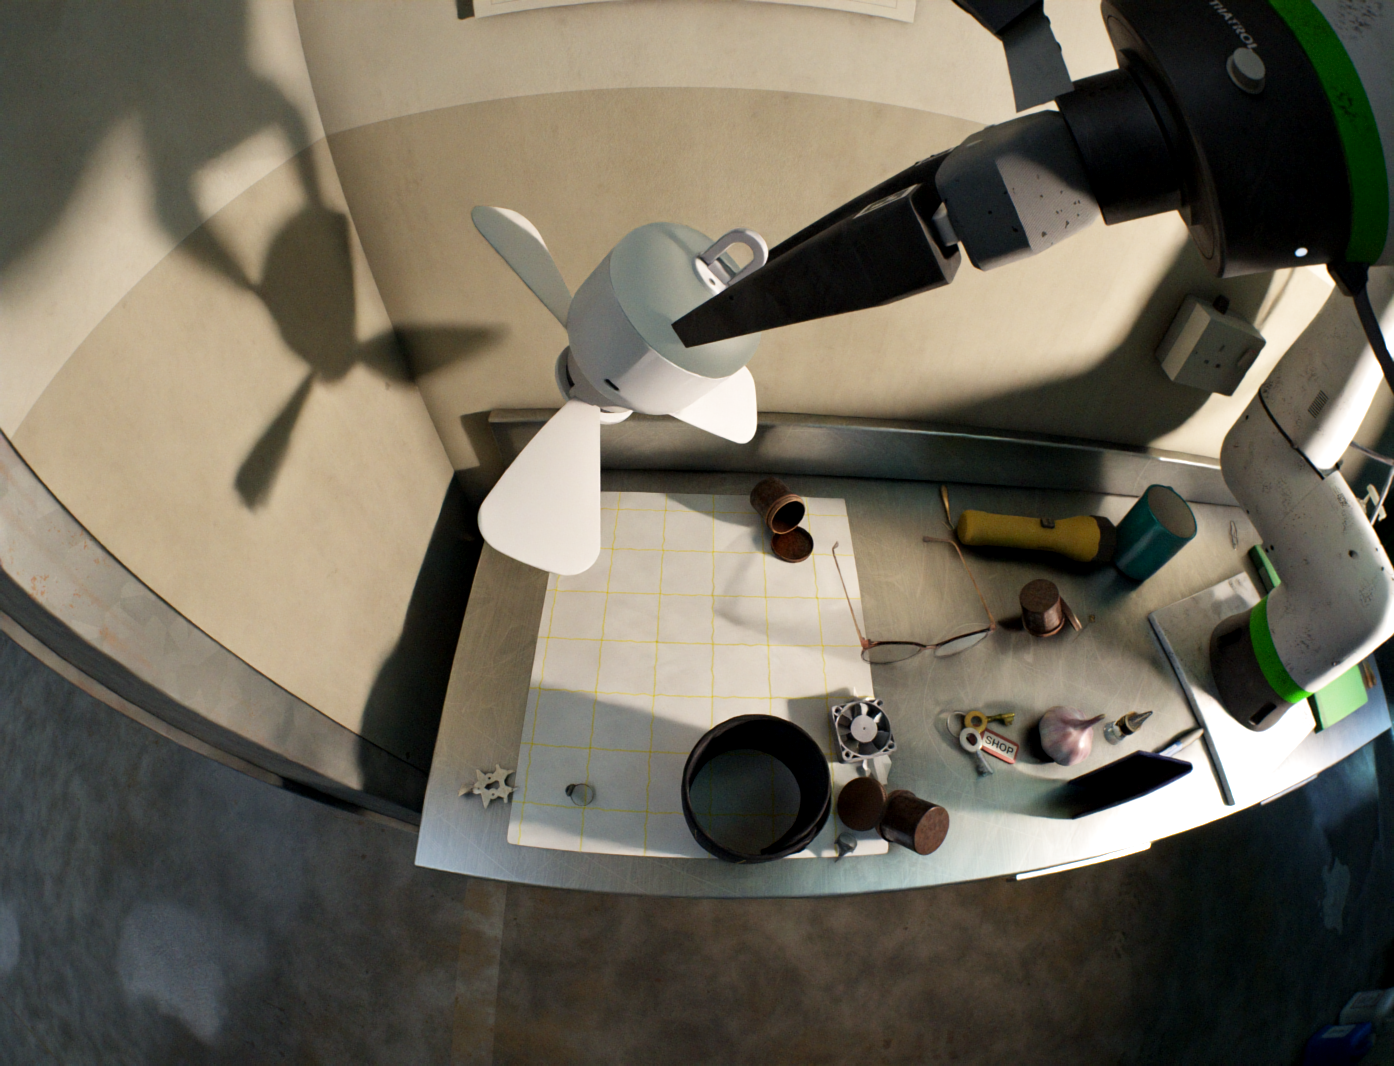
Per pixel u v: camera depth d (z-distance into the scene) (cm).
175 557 25.1
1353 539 27.3
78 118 10.4
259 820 115.1
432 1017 92.0
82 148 11.7
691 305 23.7
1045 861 38.2
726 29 28.1
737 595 54.2
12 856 82.2
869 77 30.0
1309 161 5.2
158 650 23.4
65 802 103.9
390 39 26.9
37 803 99.6
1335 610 28.8
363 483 46.8
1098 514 60.2
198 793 116.7
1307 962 64.4
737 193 38.7
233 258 26.8
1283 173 6.1
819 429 57.1
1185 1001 77.1
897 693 48.1
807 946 104.2
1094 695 46.8
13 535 13.3
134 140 15.2
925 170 18.8
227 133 22.4
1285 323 36.9
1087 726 40.3
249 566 32.0
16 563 13.5
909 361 51.2
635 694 48.4
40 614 16.0
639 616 52.9
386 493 51.1
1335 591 28.8
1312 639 31.8
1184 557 56.3
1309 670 32.5
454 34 27.5
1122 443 56.7
